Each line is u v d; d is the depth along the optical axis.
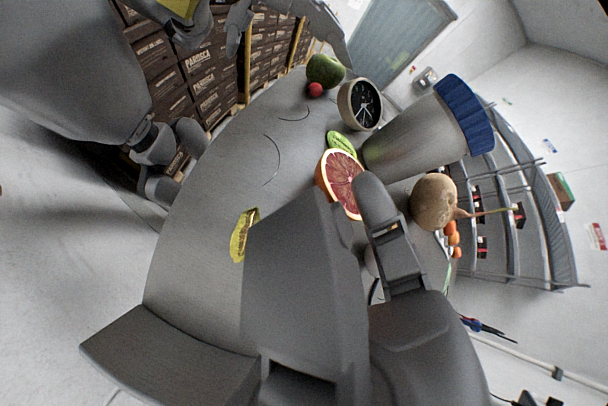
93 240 0.113
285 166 0.133
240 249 0.113
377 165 0.136
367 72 1.828
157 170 0.276
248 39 0.391
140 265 0.188
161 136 0.224
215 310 0.100
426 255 0.177
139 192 0.250
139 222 0.350
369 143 0.139
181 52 0.234
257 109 0.139
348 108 0.125
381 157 0.124
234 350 0.093
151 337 0.054
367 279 0.133
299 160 0.137
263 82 1.096
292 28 0.564
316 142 0.146
